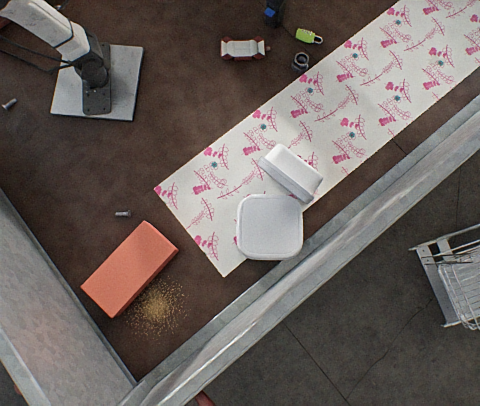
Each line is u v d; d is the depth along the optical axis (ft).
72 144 3.114
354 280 4.965
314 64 3.254
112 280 2.715
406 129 3.121
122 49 3.239
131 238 2.779
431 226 5.108
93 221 2.976
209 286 2.864
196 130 3.133
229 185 3.027
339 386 4.694
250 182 3.031
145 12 3.375
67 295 2.780
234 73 3.241
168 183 3.035
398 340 4.803
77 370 2.212
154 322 2.811
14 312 2.076
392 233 5.092
